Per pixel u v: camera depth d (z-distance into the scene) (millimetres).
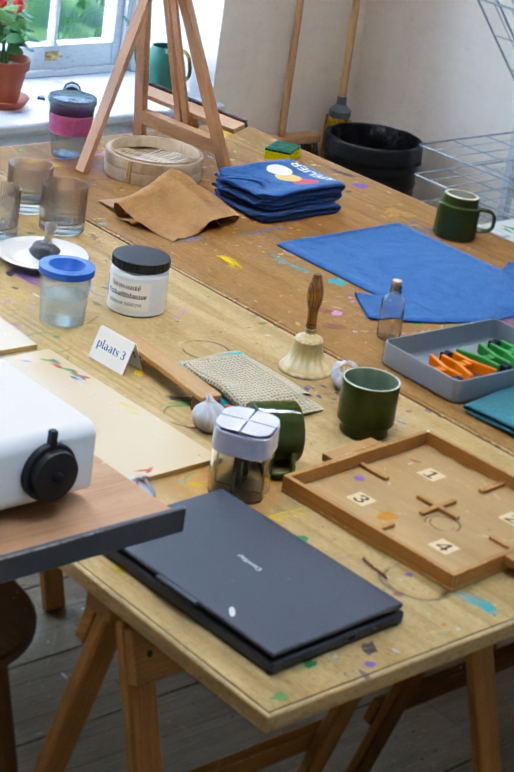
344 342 2917
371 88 5681
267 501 2358
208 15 5338
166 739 3079
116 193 3516
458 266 3326
